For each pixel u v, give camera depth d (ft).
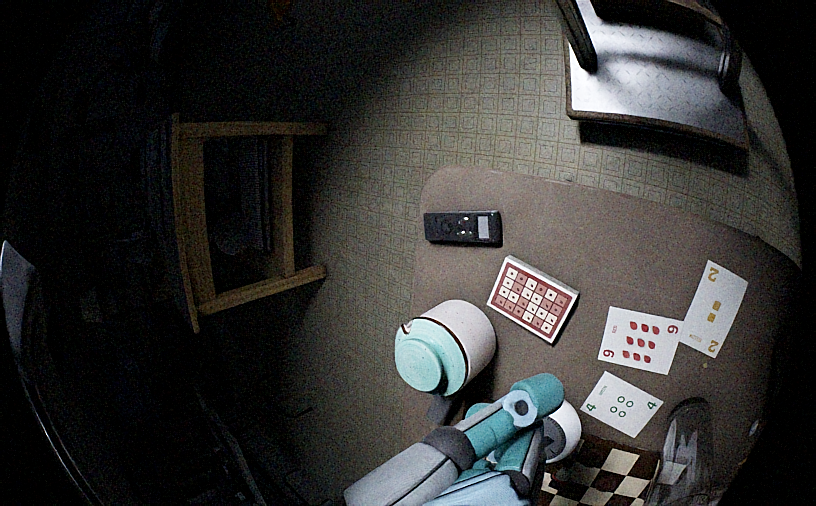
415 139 4.137
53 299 7.766
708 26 1.099
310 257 6.232
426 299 1.481
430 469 0.314
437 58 3.638
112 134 10.047
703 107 1.558
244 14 6.521
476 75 3.389
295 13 5.171
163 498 11.467
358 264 5.360
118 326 13.088
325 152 5.328
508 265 1.146
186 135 3.413
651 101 1.886
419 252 1.452
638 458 0.911
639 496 0.890
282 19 5.032
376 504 0.275
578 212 0.982
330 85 4.932
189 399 10.303
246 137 5.326
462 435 0.363
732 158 1.768
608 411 1.005
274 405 7.724
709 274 0.705
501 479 0.309
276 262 5.371
